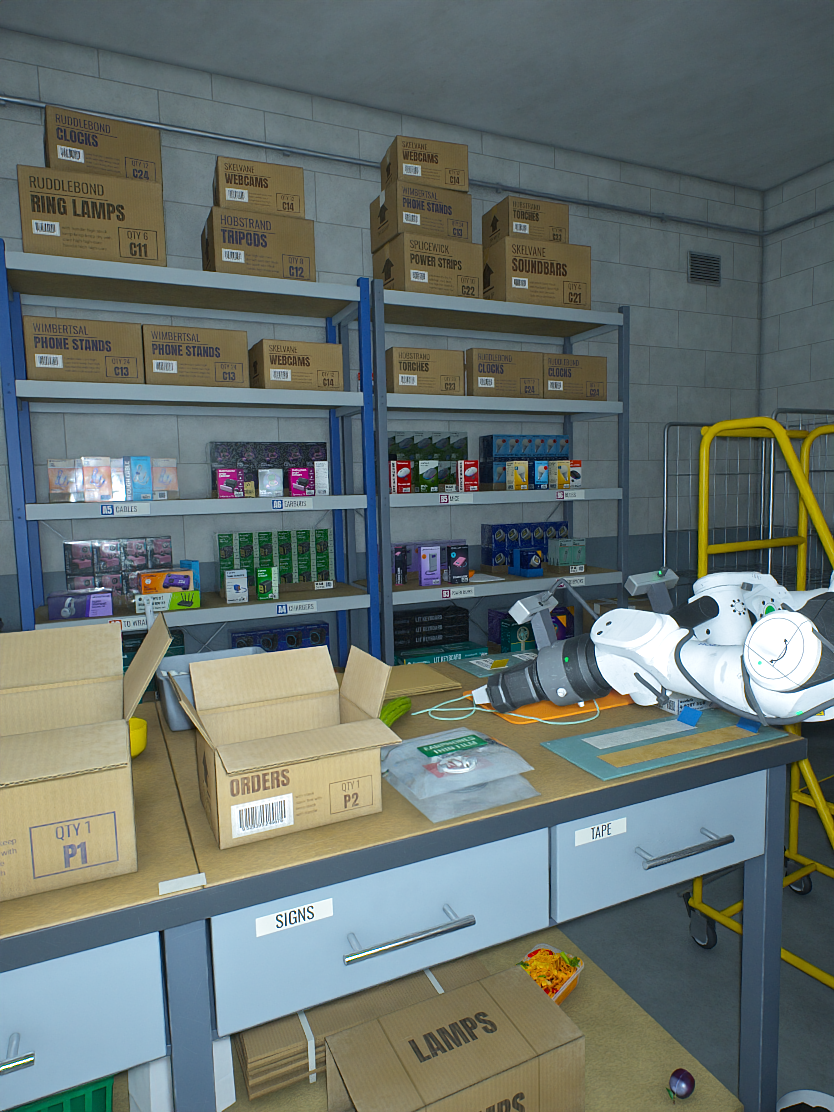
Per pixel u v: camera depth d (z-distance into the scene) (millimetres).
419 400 2701
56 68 2501
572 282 2997
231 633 2782
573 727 1219
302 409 2953
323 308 2798
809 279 3751
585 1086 1281
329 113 2916
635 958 1895
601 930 2018
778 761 1120
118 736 725
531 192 3309
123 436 2689
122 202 2261
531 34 2527
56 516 2216
